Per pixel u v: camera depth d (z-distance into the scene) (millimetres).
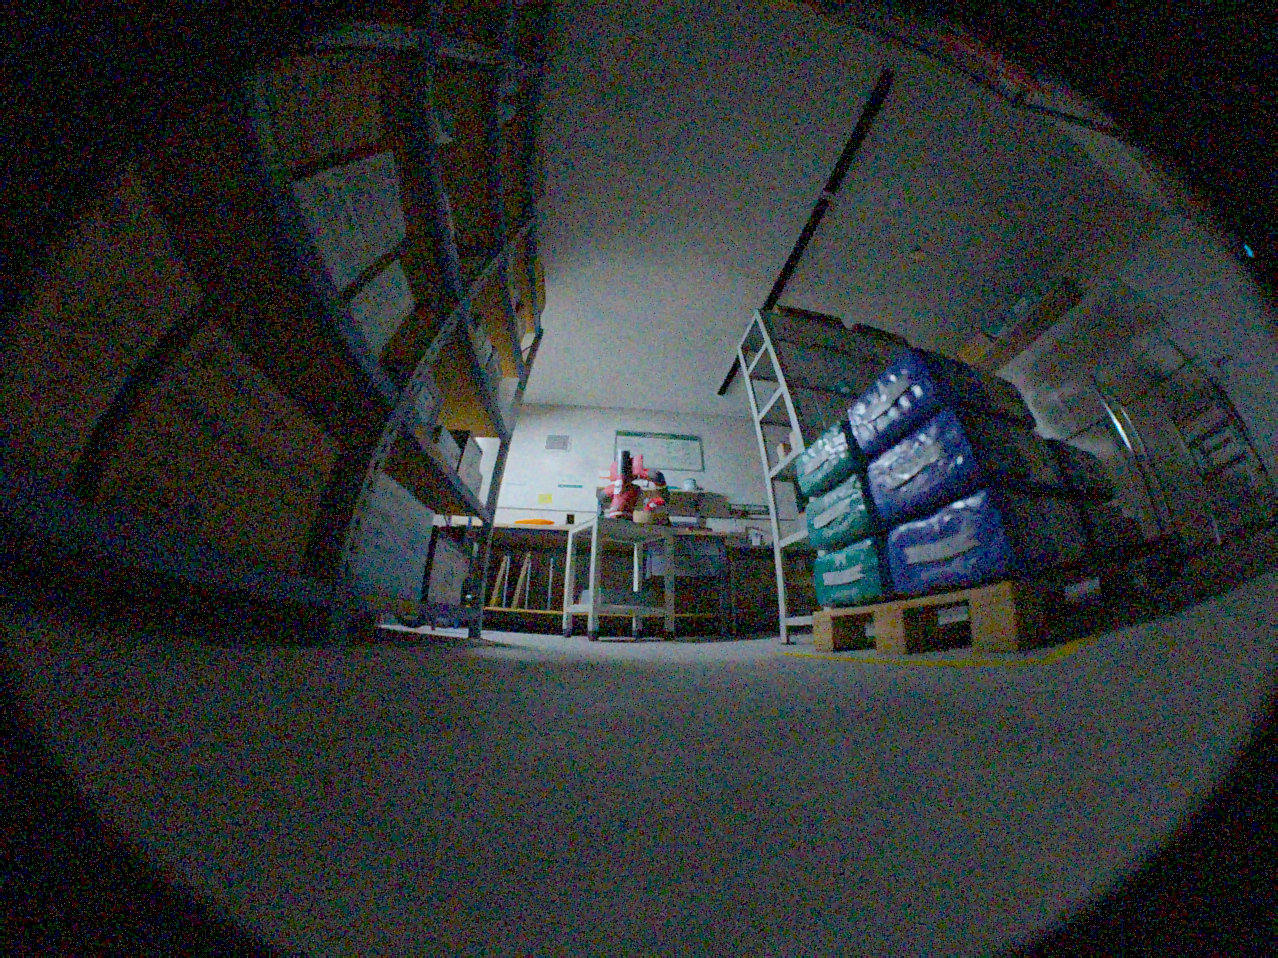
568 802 120
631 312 2477
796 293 2185
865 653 699
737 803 118
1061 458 535
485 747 186
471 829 82
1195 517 574
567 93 677
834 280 2005
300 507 466
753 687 441
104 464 113
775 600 2747
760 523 3396
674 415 3820
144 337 115
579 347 2866
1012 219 977
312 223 264
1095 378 623
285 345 456
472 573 2808
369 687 286
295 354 488
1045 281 1203
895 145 790
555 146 1059
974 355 2120
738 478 3579
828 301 2217
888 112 554
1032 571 394
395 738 168
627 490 2227
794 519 3461
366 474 607
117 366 94
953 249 1448
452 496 1290
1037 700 149
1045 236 961
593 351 2921
